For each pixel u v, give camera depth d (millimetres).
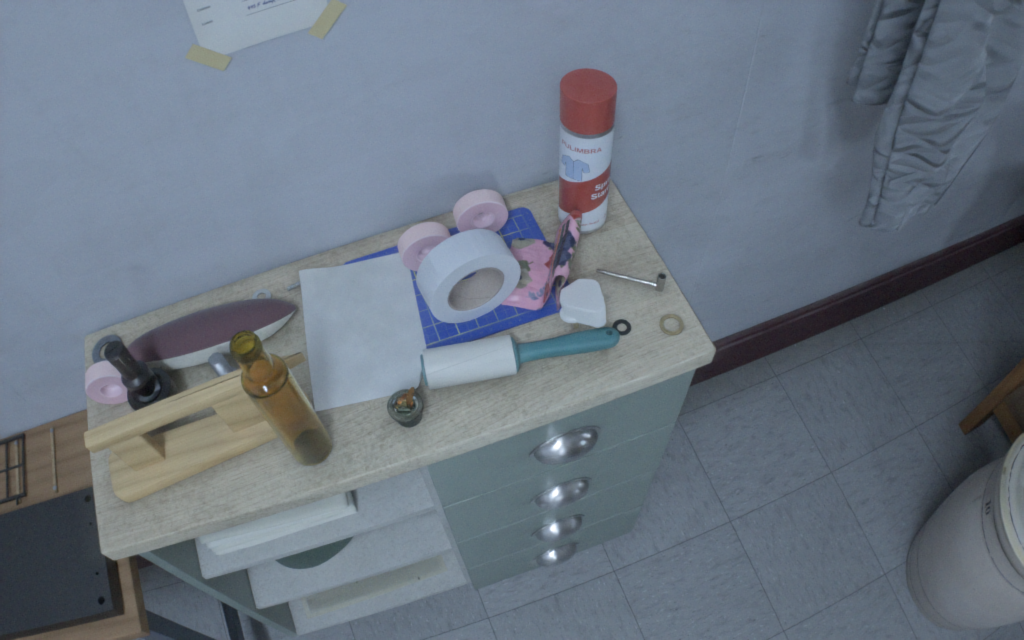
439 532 1329
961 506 1280
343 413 862
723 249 1386
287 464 828
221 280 980
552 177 1053
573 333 870
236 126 788
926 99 779
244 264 972
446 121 899
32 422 1063
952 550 1261
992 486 1192
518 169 1015
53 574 889
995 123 1374
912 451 1694
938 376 1806
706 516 1657
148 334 883
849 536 1591
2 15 553
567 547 1451
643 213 1200
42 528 929
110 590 879
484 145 955
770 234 1404
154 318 956
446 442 835
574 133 841
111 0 600
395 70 808
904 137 857
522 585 1597
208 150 799
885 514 1610
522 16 804
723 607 1531
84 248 835
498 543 1274
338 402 870
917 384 1799
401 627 1555
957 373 1805
